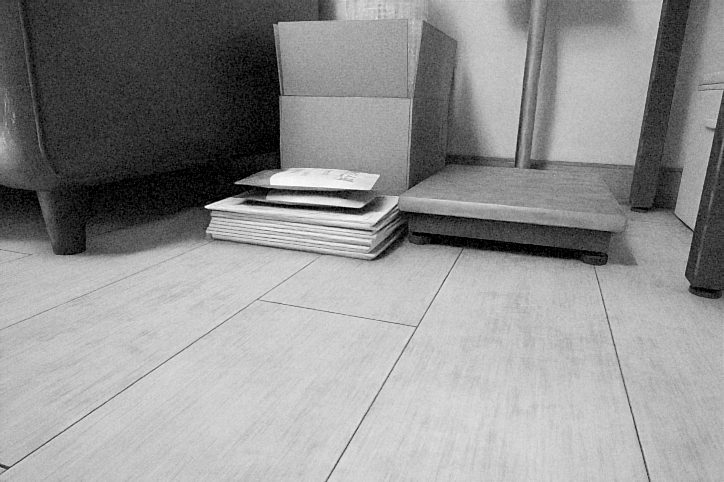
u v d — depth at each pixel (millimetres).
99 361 426
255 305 546
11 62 560
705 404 385
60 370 411
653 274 673
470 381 409
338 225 709
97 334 473
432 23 1173
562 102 1124
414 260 708
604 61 1077
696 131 939
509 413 369
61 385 391
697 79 1030
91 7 610
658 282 644
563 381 412
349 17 1031
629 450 333
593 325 516
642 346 474
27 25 555
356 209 756
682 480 307
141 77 695
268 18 981
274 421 354
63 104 594
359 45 848
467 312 541
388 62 842
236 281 614
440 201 738
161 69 730
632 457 326
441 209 739
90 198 1060
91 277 616
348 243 708
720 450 335
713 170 568
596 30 1068
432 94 987
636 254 760
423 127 948
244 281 614
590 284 631
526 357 449
